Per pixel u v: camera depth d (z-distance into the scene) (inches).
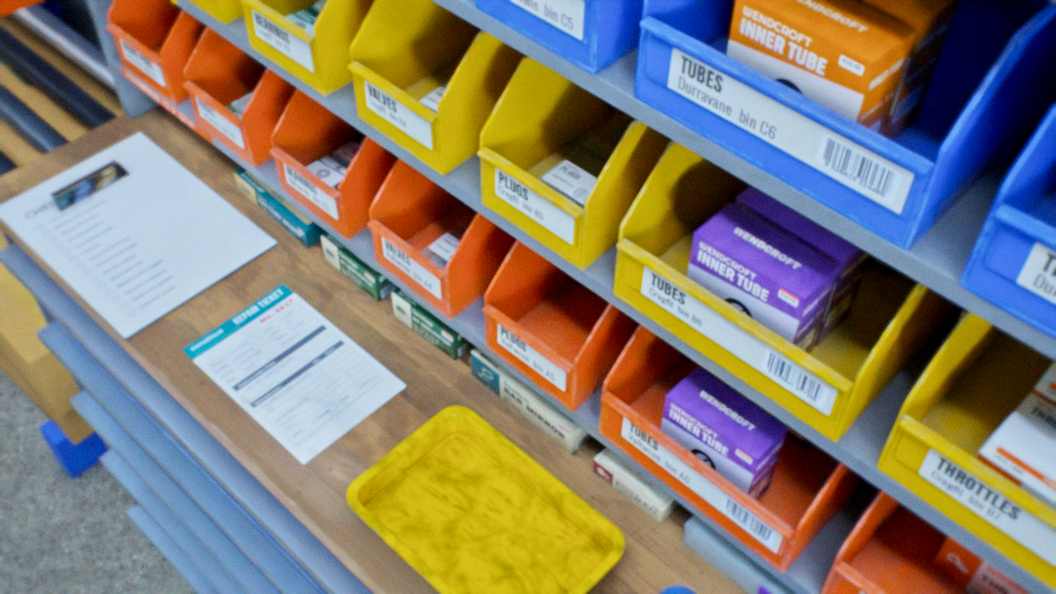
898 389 32.28
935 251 25.35
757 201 32.01
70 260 51.27
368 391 46.49
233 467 46.52
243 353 47.81
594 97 39.15
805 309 29.95
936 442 27.93
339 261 50.62
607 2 28.32
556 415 43.87
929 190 23.92
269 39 41.82
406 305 47.91
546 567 40.88
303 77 41.74
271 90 48.27
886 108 25.95
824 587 35.54
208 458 46.82
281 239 52.61
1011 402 31.81
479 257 43.11
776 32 25.27
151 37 55.45
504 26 31.36
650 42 27.45
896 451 29.35
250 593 56.26
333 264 51.33
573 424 43.58
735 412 36.34
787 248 30.71
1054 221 25.84
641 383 40.71
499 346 42.33
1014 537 27.87
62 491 83.97
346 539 41.76
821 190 26.16
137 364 50.22
